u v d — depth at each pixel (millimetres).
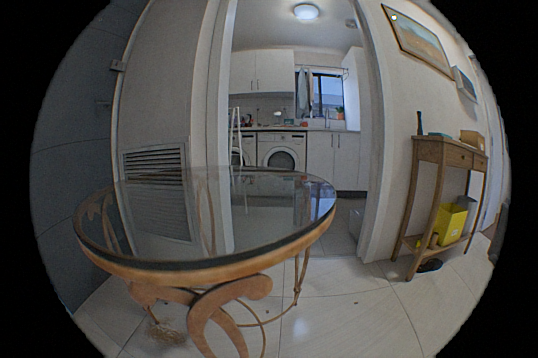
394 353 245
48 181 225
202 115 780
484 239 507
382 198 817
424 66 600
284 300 697
